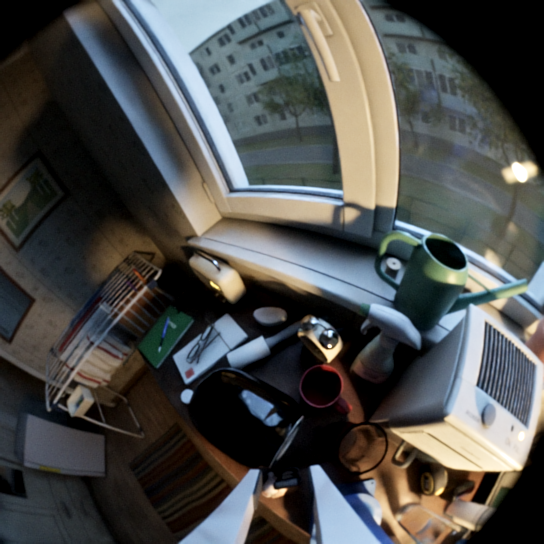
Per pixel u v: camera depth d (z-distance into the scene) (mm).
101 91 233
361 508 126
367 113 134
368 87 102
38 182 561
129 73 215
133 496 881
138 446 1194
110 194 937
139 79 247
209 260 533
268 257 452
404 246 271
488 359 59
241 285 563
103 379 906
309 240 436
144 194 682
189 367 518
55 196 683
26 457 478
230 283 529
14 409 861
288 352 455
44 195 627
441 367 117
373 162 194
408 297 206
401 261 298
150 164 458
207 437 273
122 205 1026
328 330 321
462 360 82
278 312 503
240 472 311
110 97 251
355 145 192
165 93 282
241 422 247
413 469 159
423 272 161
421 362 187
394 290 274
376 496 164
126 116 306
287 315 520
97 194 878
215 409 275
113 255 1125
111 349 894
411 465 168
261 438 225
